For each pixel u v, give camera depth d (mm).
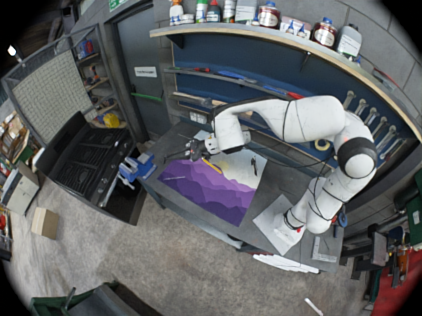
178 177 889
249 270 1220
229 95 831
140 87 1405
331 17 204
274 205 791
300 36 295
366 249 772
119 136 1044
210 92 880
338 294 810
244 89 748
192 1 403
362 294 630
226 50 599
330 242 625
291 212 578
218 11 388
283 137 309
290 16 313
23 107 366
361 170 171
